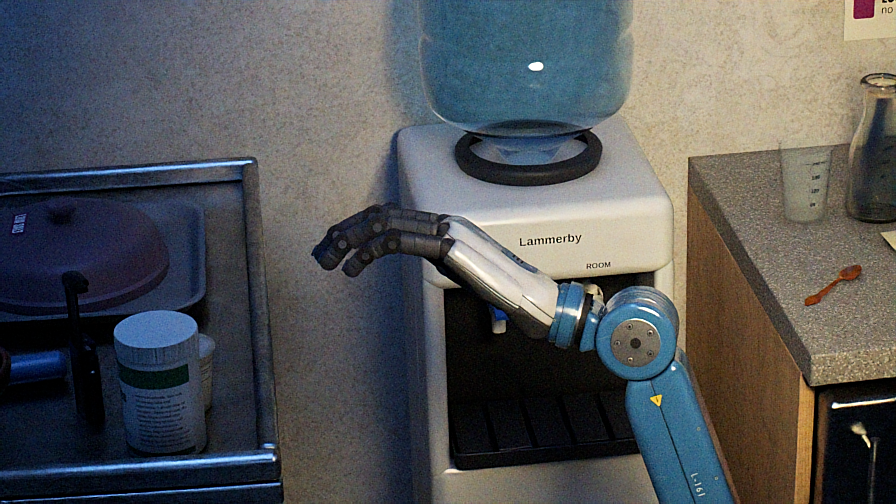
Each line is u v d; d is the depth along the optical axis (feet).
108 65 8.632
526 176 7.981
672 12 8.852
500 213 7.785
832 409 7.223
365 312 9.114
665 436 6.250
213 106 8.741
